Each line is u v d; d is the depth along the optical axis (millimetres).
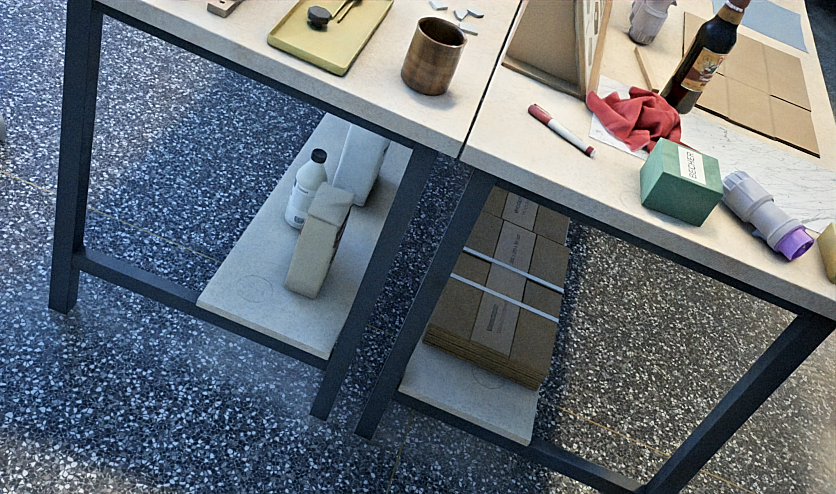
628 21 1872
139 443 1669
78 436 1642
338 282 1867
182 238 2090
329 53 1368
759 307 2678
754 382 1501
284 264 1853
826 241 1415
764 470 2174
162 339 1858
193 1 1350
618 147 1456
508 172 1330
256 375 1868
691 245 1332
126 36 2616
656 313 2488
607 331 2359
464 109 1387
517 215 2252
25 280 1858
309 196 1882
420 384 1735
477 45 1564
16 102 2249
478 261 1973
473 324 1817
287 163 2431
